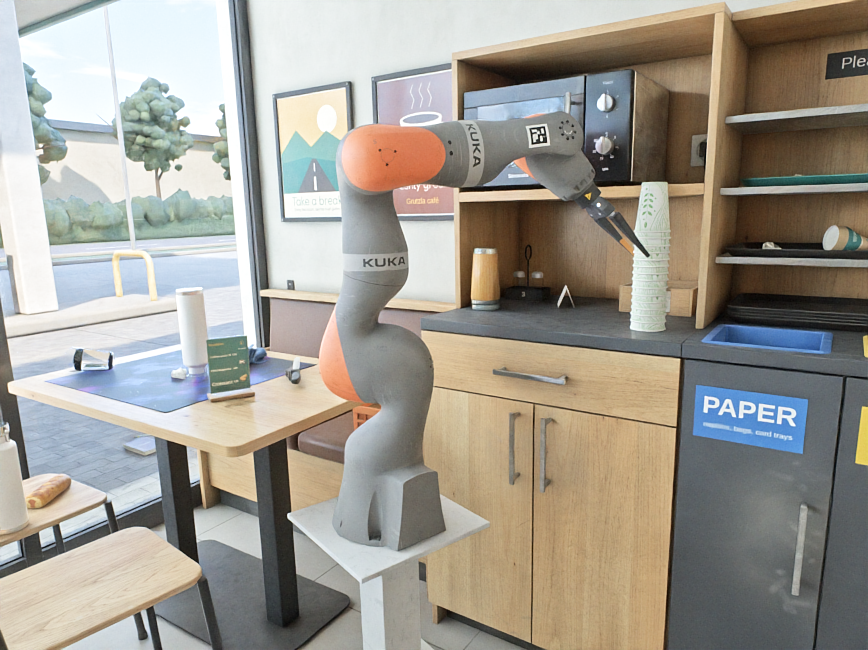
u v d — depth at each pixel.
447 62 2.102
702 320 1.409
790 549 1.225
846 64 1.481
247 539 2.333
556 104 1.537
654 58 1.676
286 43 2.493
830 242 1.455
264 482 1.735
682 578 1.360
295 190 2.593
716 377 1.245
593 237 1.903
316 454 2.134
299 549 2.256
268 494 1.735
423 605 1.922
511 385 1.517
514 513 1.579
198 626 1.829
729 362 1.226
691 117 1.690
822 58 1.505
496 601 1.663
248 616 1.870
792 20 1.352
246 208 2.729
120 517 2.320
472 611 1.717
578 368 1.410
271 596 1.814
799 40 1.521
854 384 1.114
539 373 1.468
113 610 1.214
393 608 1.360
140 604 1.232
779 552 1.237
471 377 1.579
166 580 1.310
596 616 1.498
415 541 1.257
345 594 1.967
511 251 2.009
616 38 1.466
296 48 2.468
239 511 2.554
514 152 1.243
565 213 1.940
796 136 1.563
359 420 2.085
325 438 2.123
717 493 1.285
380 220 1.214
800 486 1.194
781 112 1.333
